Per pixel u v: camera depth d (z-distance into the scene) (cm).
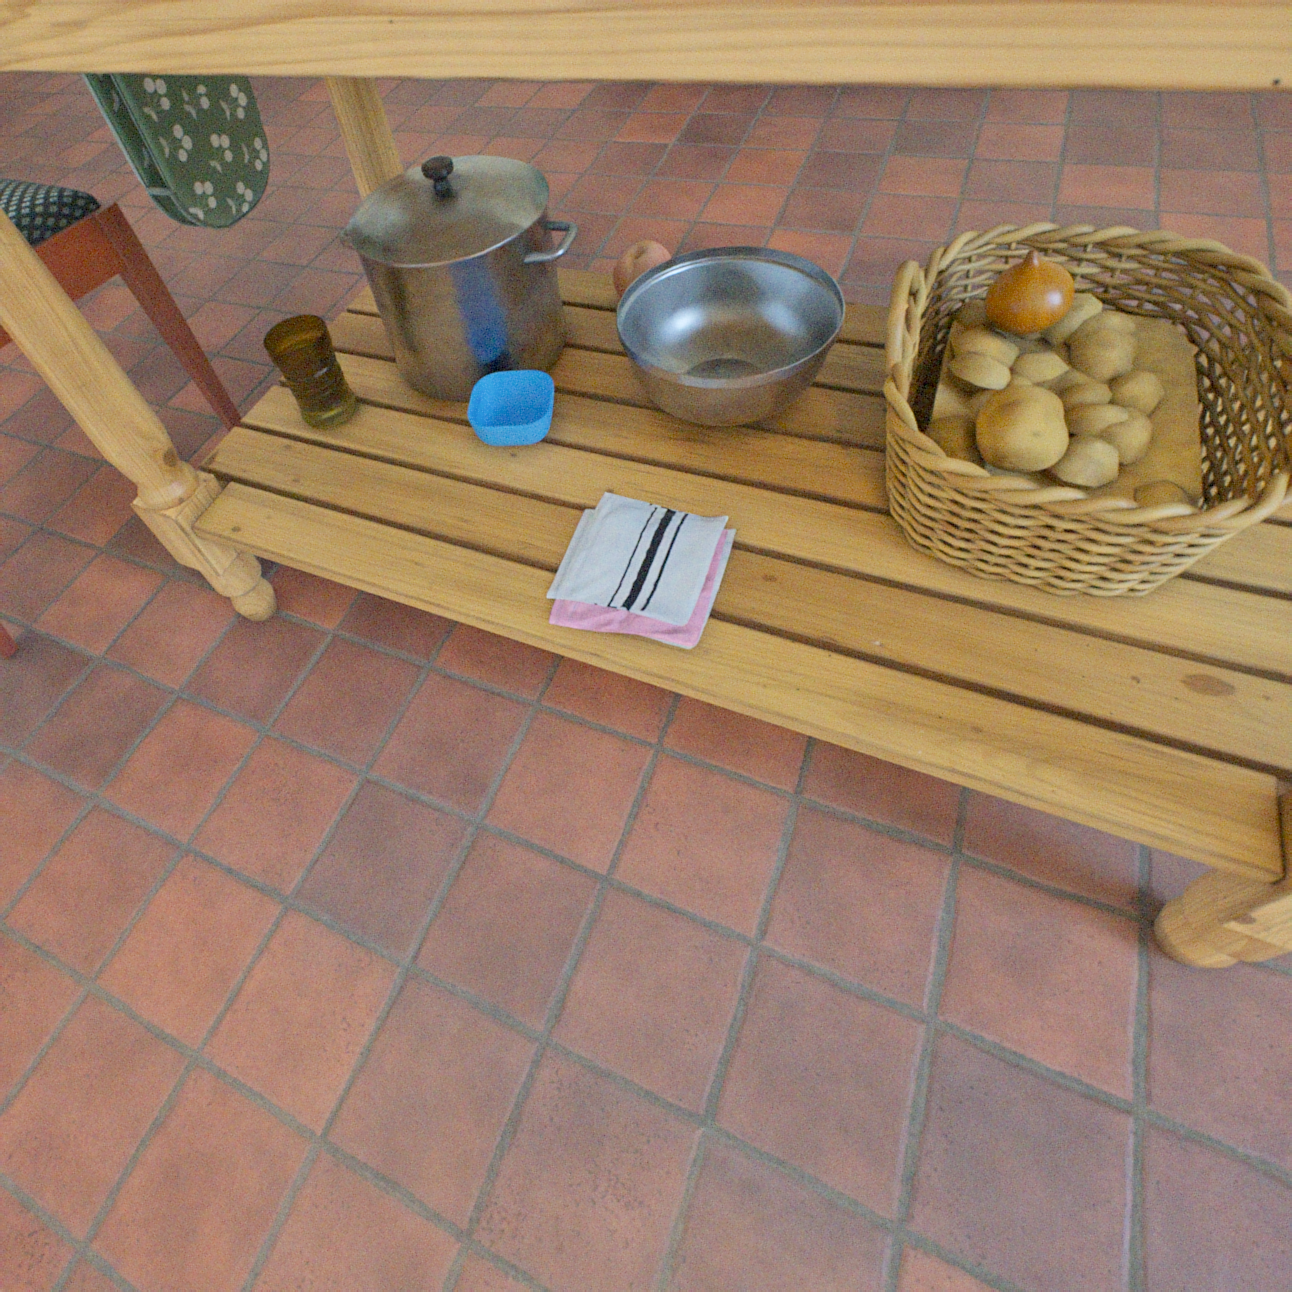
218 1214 68.5
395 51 34.6
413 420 96.5
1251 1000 66.4
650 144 180.4
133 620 113.7
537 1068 71.5
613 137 185.6
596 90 203.9
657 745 89.0
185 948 83.2
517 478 87.3
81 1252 68.3
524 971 76.7
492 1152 68.1
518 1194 66.1
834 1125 65.6
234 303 165.4
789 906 76.5
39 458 142.1
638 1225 63.6
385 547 83.9
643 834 83.1
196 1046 77.1
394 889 83.6
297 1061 74.9
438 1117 70.3
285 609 110.4
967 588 69.7
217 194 92.8
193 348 117.3
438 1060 73.1
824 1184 63.4
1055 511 58.2
